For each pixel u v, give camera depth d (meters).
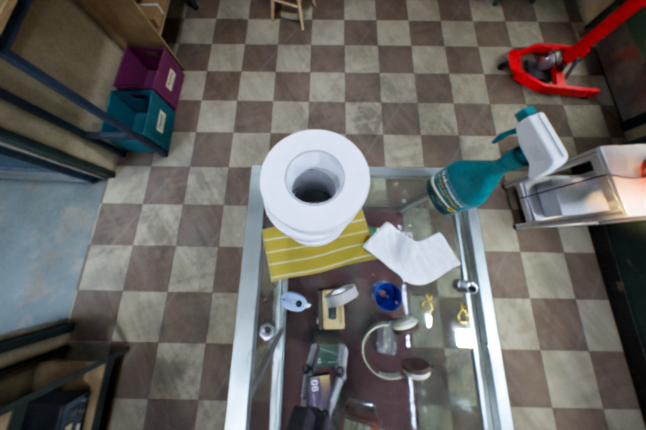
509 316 1.327
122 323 1.324
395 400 0.830
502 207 1.495
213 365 1.268
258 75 1.775
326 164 0.316
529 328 1.310
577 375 1.249
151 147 1.452
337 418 0.816
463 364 1.265
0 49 0.767
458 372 1.255
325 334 0.810
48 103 1.185
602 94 1.719
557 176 1.403
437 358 1.273
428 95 1.722
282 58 1.816
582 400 1.220
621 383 1.239
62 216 1.489
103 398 1.138
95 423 1.099
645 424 1.187
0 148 1.086
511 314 1.329
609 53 1.719
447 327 1.313
